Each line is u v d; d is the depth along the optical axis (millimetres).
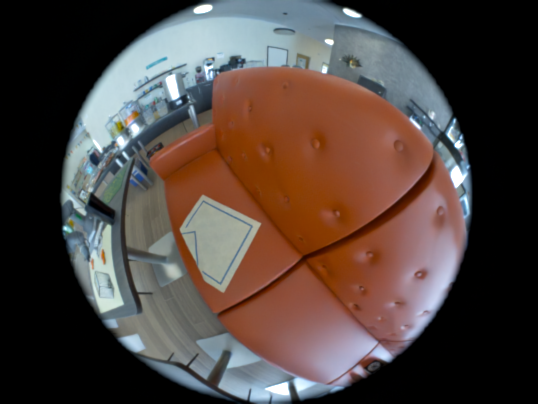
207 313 568
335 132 189
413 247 96
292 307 345
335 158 216
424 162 60
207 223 525
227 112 481
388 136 109
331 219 295
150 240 825
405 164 98
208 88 1932
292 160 315
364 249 224
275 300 366
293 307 345
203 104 2232
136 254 419
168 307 505
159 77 974
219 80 412
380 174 148
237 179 663
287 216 446
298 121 243
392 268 143
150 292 515
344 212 251
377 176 155
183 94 736
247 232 512
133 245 744
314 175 279
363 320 219
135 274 570
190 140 641
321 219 318
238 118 428
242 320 309
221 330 491
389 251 155
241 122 425
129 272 139
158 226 917
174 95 662
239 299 364
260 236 506
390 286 138
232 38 1021
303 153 279
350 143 175
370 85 981
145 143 1821
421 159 65
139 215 951
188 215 538
